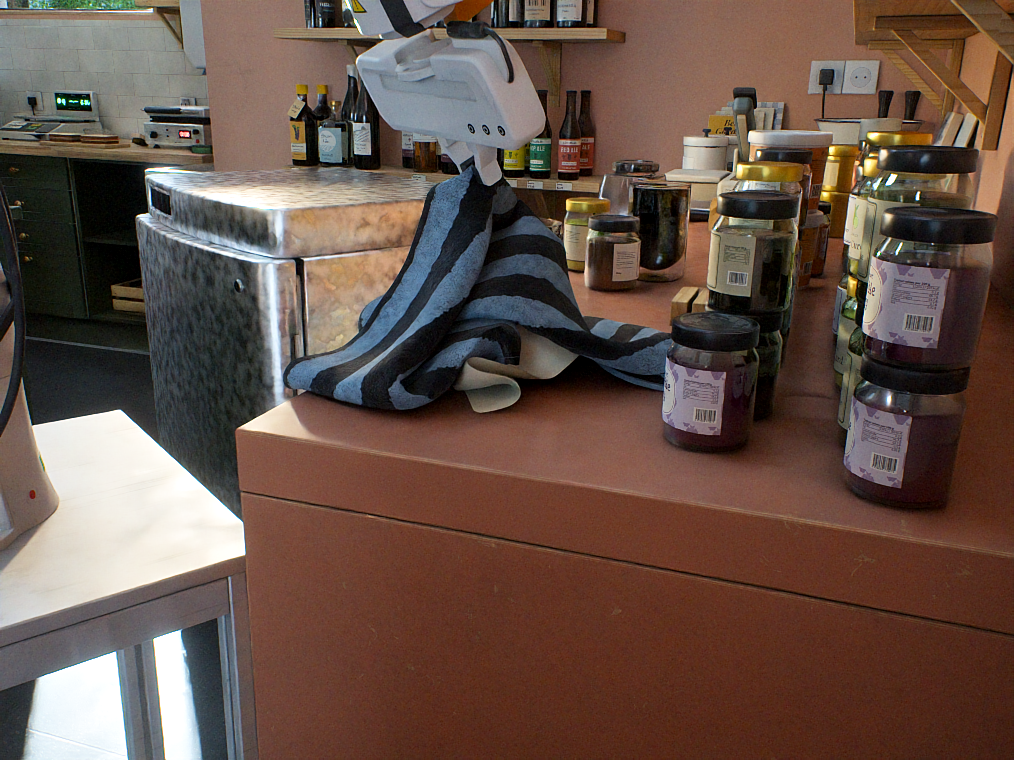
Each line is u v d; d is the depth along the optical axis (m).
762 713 0.596
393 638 0.682
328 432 0.675
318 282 1.744
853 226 0.752
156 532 0.856
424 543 0.649
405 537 0.653
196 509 0.902
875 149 1.138
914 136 1.046
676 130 2.653
